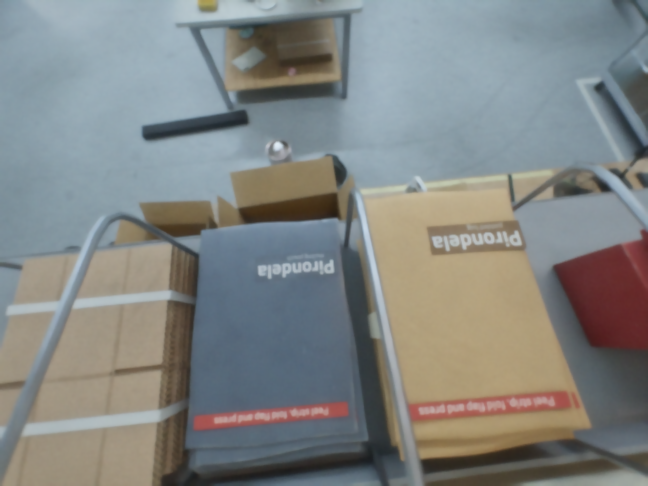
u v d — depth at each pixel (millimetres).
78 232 2102
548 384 272
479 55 2686
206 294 364
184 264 391
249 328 349
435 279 307
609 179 239
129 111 2489
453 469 294
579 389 369
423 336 287
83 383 312
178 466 344
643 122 2200
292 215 1070
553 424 264
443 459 318
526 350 282
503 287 303
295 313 354
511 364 278
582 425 273
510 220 333
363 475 303
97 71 2655
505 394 269
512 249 318
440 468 299
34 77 2635
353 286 417
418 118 2437
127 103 2520
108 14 2927
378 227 330
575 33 2777
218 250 384
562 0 2945
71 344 326
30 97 2553
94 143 2375
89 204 2181
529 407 265
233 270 374
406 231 326
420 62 2661
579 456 295
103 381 312
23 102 2533
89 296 344
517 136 2365
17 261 434
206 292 365
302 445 311
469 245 319
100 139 2389
